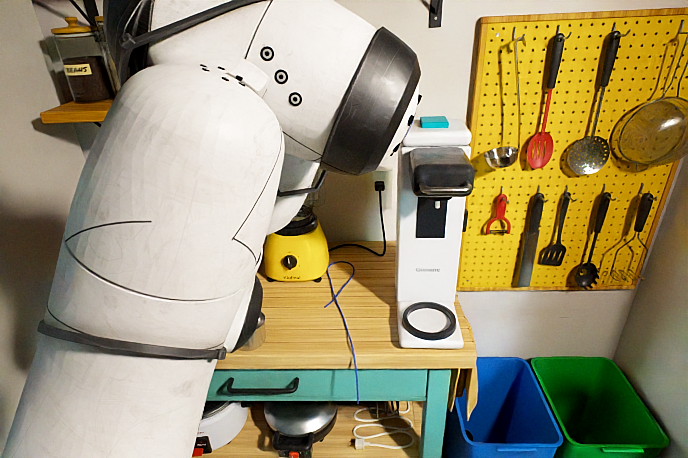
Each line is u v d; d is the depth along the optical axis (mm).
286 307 1039
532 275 1344
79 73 969
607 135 1128
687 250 1165
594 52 1034
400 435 1207
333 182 1244
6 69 926
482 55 1043
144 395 244
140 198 203
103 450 242
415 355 885
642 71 1050
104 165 208
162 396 251
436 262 933
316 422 1150
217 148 204
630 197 1208
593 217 1241
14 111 946
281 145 239
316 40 255
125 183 203
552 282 1376
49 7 1053
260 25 252
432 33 1048
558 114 1107
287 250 1082
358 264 1193
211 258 224
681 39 1014
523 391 1493
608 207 1225
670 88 1066
